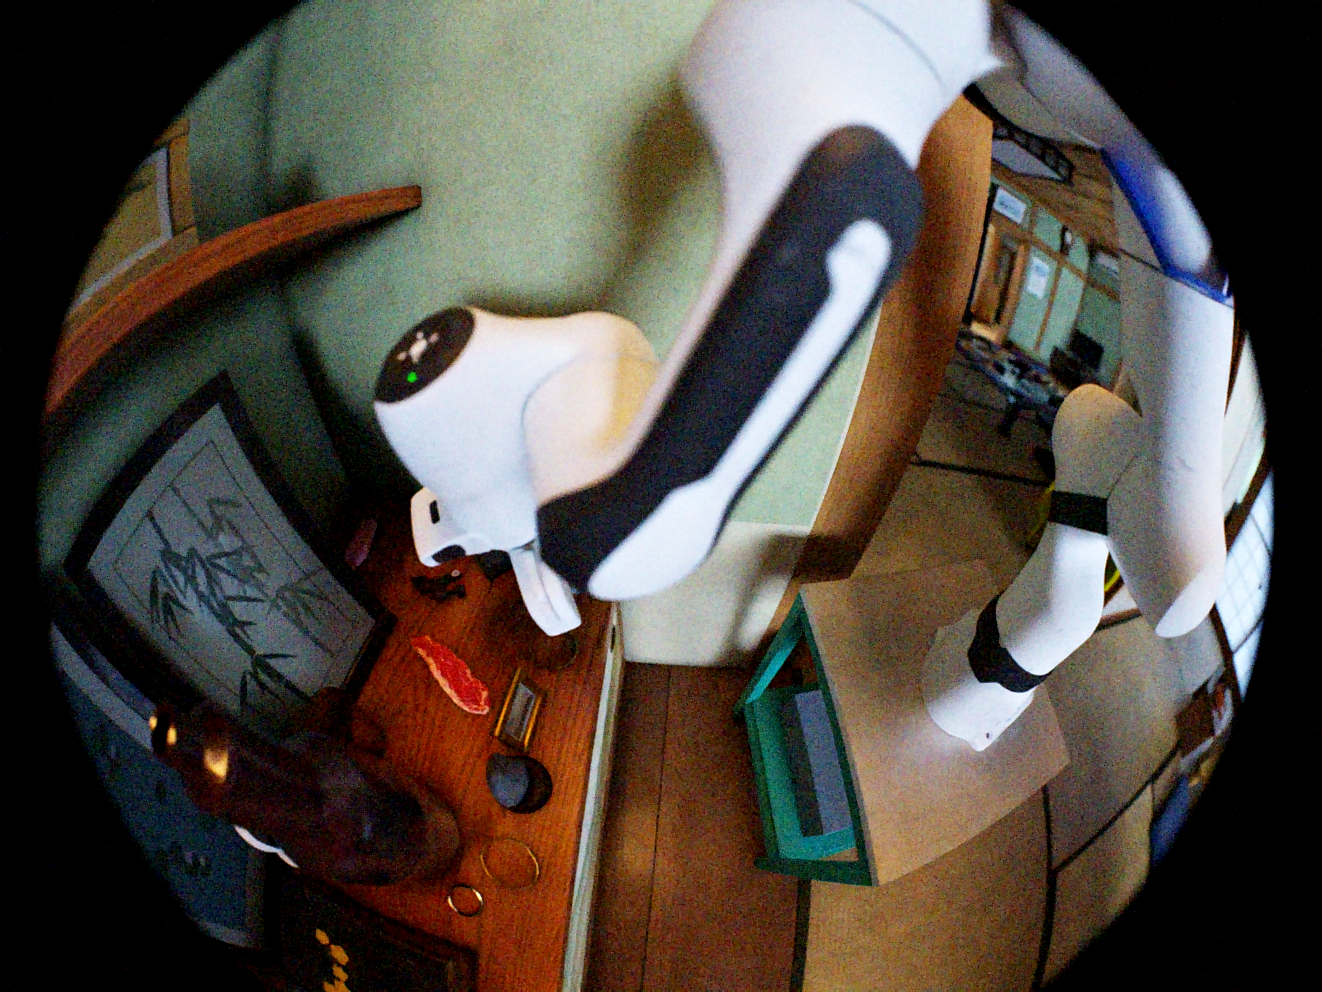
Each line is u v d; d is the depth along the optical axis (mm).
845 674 405
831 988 296
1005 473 1637
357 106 181
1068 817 402
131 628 90
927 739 330
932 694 356
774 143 78
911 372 403
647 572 185
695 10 143
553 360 201
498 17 136
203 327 219
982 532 1306
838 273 98
